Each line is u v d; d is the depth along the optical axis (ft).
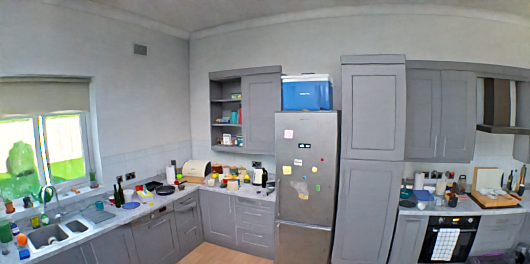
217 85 10.132
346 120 6.653
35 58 4.634
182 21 9.098
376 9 7.373
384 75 6.049
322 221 6.925
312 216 7.049
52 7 4.782
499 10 4.940
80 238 4.531
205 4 7.612
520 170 5.427
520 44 4.932
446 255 5.331
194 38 10.931
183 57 10.842
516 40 5.003
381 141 6.297
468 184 6.551
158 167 9.618
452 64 5.704
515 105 5.411
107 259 5.231
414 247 6.019
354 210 6.817
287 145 7.154
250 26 9.619
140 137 8.717
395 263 6.305
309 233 7.147
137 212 6.448
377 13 7.427
